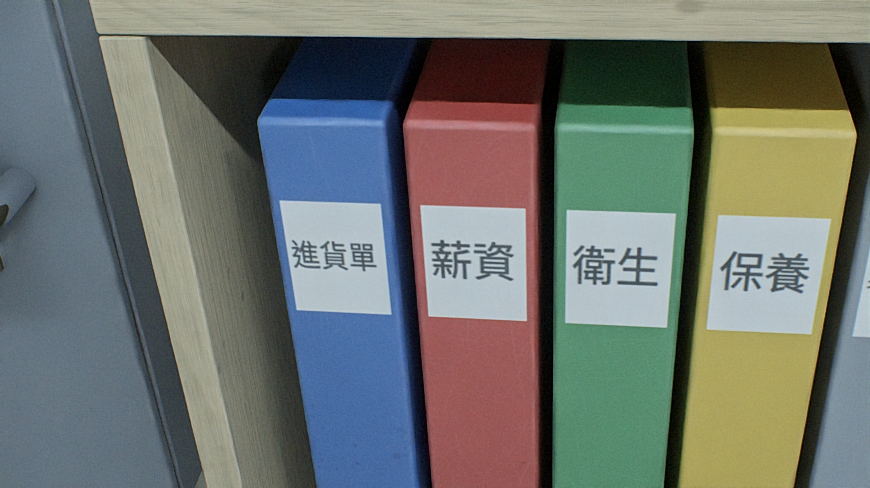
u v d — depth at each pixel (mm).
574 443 493
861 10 344
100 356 658
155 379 683
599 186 417
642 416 478
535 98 424
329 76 448
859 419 462
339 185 433
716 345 451
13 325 654
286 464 582
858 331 437
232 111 479
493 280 449
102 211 602
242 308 502
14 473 731
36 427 702
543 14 360
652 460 492
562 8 358
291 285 465
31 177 589
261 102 518
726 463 487
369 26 371
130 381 666
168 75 408
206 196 452
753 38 355
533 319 457
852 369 448
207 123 450
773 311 438
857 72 429
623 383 469
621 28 359
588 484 506
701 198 434
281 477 574
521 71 443
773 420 469
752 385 460
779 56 441
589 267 438
